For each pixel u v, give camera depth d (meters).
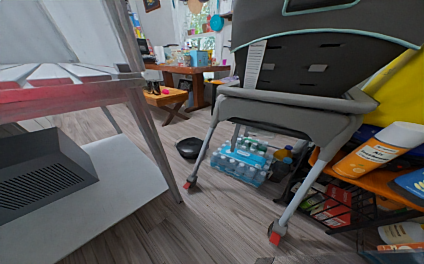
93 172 0.666
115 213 0.525
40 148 0.496
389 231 0.488
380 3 0.215
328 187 0.676
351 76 0.309
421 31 0.224
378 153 0.326
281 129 0.490
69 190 0.586
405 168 0.409
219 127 1.571
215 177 0.914
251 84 0.445
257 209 0.721
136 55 0.217
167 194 0.801
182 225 0.653
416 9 0.208
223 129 1.527
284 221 0.538
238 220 0.672
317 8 0.247
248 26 0.332
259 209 0.721
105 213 0.525
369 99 0.304
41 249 0.427
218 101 0.524
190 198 0.778
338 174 0.420
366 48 0.263
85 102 0.219
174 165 1.017
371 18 0.230
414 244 0.395
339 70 0.306
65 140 0.621
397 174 0.419
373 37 0.249
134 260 0.540
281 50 0.328
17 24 0.557
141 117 0.295
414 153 0.377
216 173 0.946
